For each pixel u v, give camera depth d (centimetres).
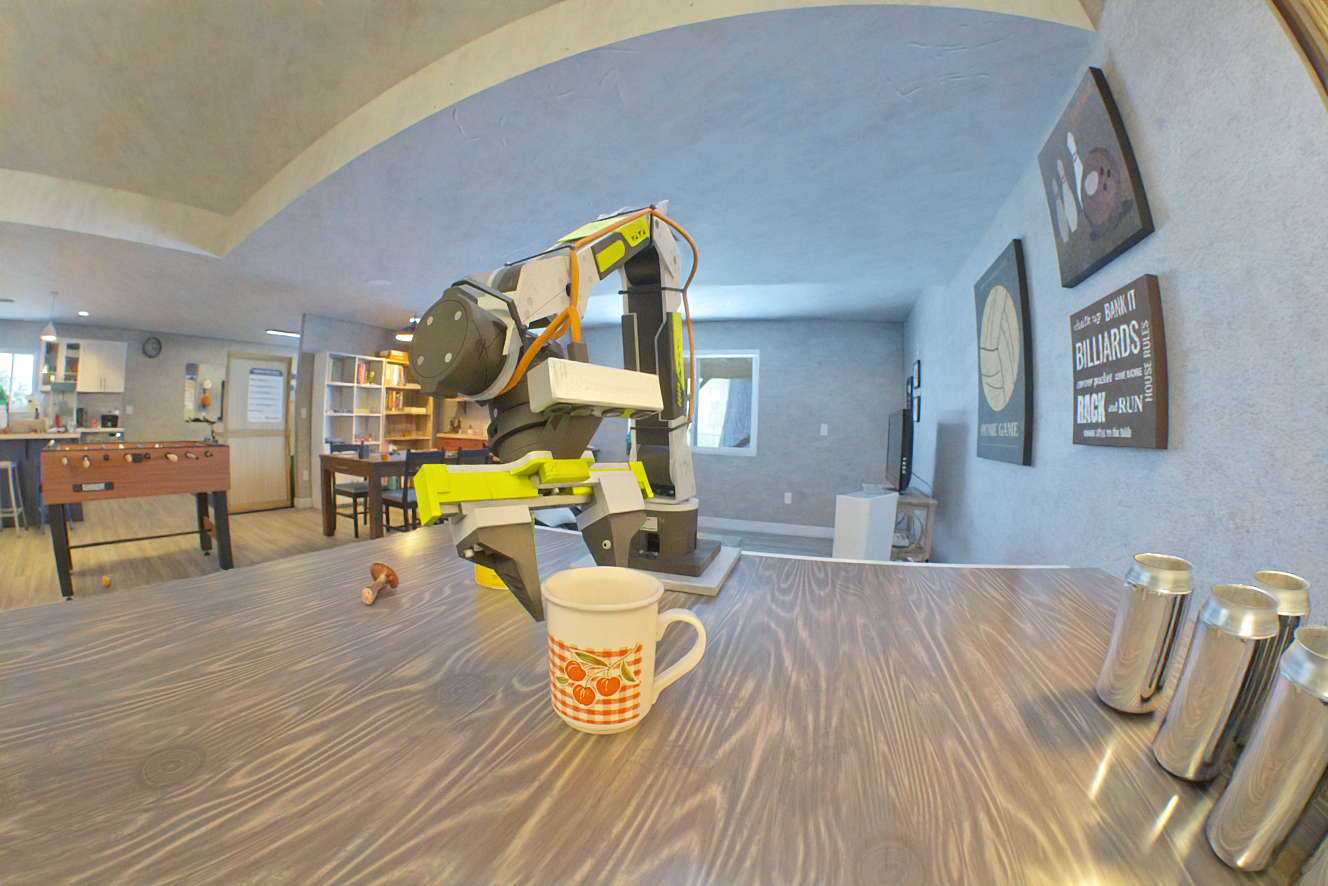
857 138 121.6
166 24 48.1
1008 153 105.6
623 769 22.8
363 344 537.2
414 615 41.4
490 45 105.3
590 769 22.6
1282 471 22.3
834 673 33.8
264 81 97.7
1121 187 55.3
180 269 245.6
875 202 162.9
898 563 66.0
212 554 257.5
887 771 20.9
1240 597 11.7
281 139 136.6
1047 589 46.6
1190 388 46.2
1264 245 21.3
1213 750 8.5
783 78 99.0
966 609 44.4
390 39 99.0
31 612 14.8
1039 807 14.2
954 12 59.5
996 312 153.0
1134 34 32.0
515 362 30.7
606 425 565.4
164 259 217.7
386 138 122.5
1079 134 65.6
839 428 463.5
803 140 128.4
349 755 19.7
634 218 42.2
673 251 55.0
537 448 30.8
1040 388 120.4
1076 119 64.5
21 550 124.3
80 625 18.4
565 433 29.5
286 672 26.1
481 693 29.6
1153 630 17.8
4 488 136.8
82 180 89.1
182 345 470.3
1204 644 11.8
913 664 33.8
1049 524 108.9
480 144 134.9
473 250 239.7
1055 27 49.5
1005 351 145.6
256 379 408.3
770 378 490.3
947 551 231.6
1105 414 75.3
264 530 347.9
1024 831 13.0
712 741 25.7
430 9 90.1
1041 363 118.9
